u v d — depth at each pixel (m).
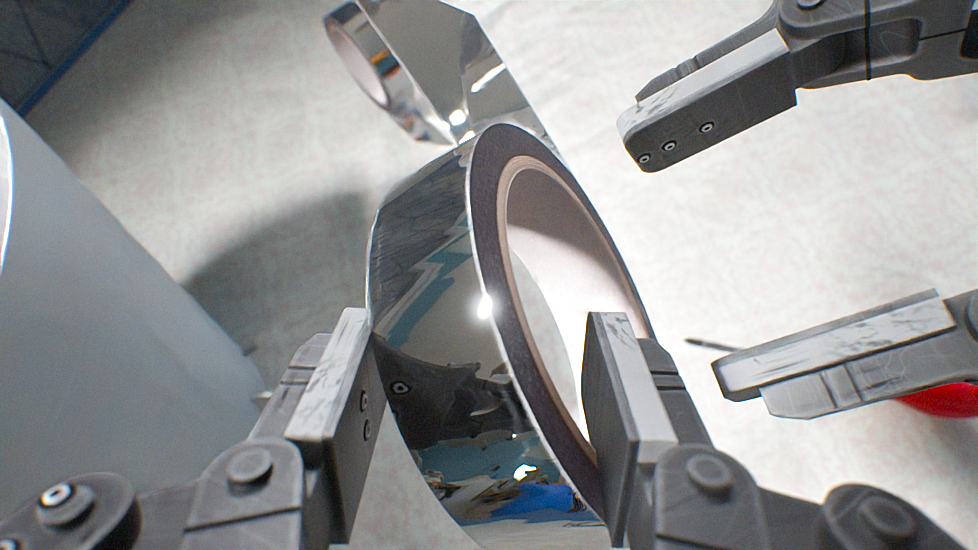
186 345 0.304
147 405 0.261
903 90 0.495
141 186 0.544
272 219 0.512
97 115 0.589
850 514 0.064
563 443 0.090
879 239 0.442
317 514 0.074
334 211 0.508
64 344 0.203
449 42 0.147
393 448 0.416
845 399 0.094
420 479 0.405
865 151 0.475
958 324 0.089
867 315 0.093
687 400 0.089
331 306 0.469
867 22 0.107
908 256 0.434
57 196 0.217
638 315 0.163
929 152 0.468
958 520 0.359
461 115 0.159
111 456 0.240
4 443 0.182
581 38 0.561
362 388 0.092
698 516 0.063
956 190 0.452
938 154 0.466
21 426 0.188
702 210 0.469
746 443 0.391
